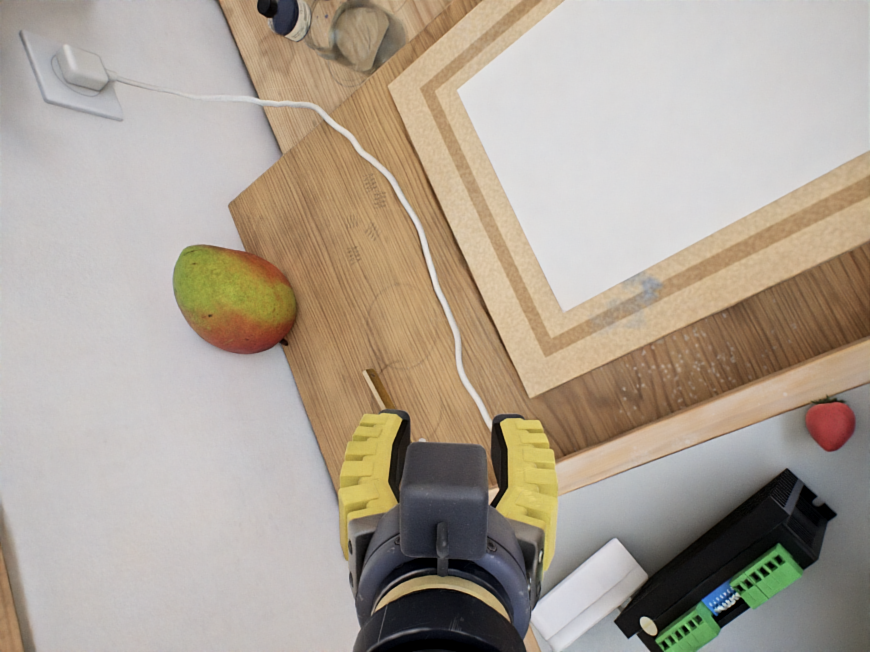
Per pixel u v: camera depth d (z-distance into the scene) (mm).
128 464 601
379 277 694
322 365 739
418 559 191
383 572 194
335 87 897
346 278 717
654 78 530
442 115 634
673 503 461
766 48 489
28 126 687
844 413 391
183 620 576
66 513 545
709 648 452
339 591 713
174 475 629
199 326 674
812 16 475
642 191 536
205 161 863
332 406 733
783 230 487
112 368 631
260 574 651
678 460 458
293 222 755
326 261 731
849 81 464
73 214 678
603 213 553
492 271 610
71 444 572
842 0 466
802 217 480
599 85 552
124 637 537
